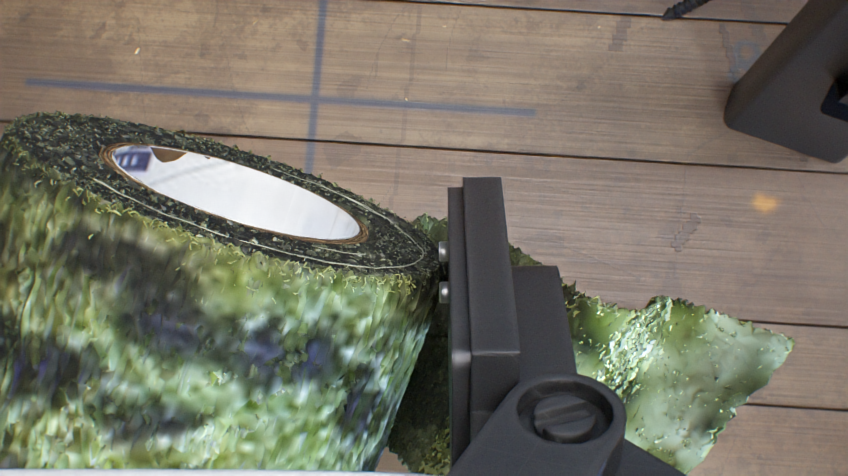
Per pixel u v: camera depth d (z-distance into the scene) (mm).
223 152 176
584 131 289
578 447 99
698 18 296
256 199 172
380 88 291
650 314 174
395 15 295
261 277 124
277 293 125
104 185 130
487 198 133
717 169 287
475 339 109
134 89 291
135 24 295
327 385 133
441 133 289
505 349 107
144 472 77
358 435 142
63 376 127
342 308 130
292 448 134
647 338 189
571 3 296
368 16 295
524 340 122
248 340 126
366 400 140
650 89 291
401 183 286
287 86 291
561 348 120
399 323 139
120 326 124
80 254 124
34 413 129
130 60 293
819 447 273
